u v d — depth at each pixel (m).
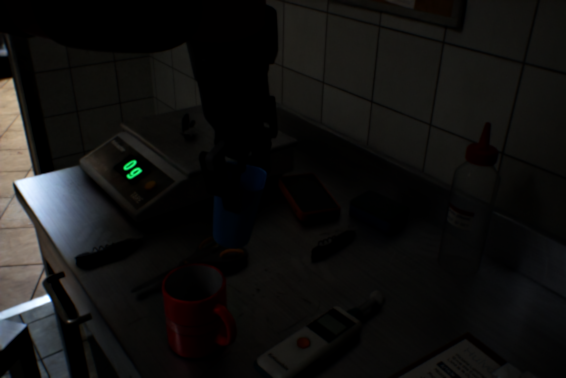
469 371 0.687
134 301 0.794
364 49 1.066
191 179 0.993
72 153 1.870
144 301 0.794
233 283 0.836
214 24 0.489
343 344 0.716
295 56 1.247
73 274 0.849
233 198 0.632
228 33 0.498
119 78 1.868
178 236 0.946
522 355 0.719
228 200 0.632
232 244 0.696
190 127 1.137
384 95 1.057
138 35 0.382
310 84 1.231
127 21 0.373
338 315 0.743
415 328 0.759
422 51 0.955
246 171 0.702
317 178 1.111
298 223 0.994
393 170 1.044
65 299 1.237
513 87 0.835
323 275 0.860
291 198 1.037
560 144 0.800
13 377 1.019
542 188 0.842
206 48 0.511
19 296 2.113
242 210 0.663
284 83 1.309
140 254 0.897
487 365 0.697
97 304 0.786
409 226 0.995
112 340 0.748
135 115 1.960
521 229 0.852
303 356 0.676
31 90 1.705
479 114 0.897
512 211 0.897
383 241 0.949
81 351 1.322
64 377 1.768
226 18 0.486
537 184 0.847
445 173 0.988
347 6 1.071
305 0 1.166
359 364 0.698
